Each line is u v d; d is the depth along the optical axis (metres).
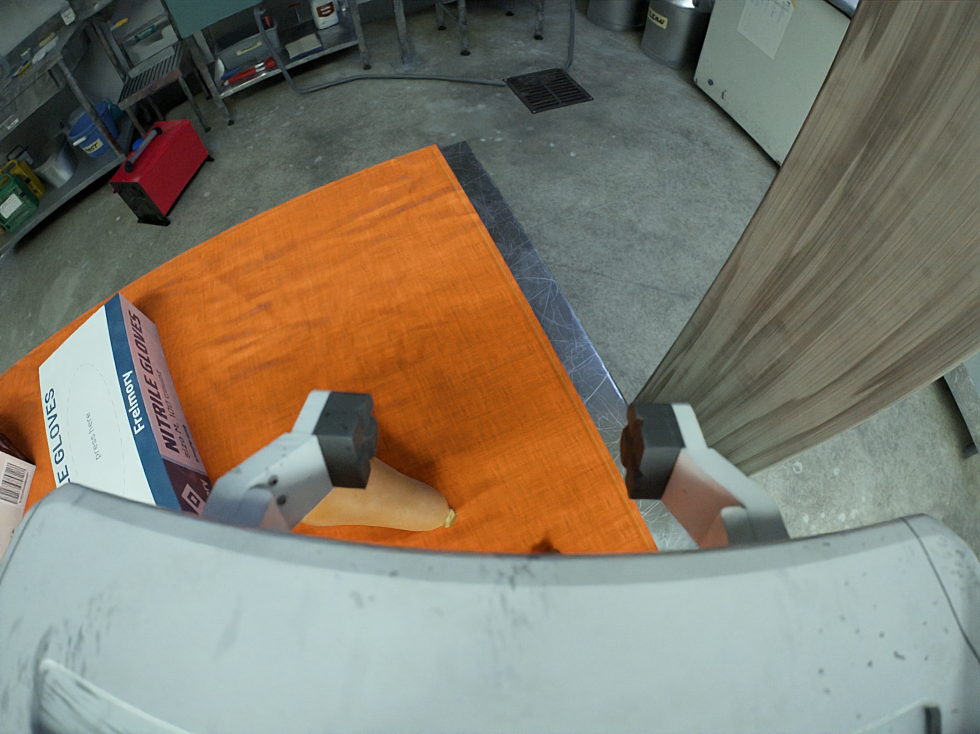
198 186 1.729
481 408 0.354
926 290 0.149
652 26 1.840
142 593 0.055
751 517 0.079
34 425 0.354
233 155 1.793
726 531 0.077
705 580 0.062
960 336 0.135
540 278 0.399
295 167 1.720
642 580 0.063
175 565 0.060
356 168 1.692
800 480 1.170
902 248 0.155
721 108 1.828
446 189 0.442
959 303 0.131
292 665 0.051
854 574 0.058
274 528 0.083
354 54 2.074
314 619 0.057
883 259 0.169
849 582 0.057
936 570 0.054
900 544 0.060
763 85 1.467
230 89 1.735
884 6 0.101
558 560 0.067
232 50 1.727
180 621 0.053
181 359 0.379
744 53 1.461
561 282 1.451
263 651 0.052
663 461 0.099
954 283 0.131
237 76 1.756
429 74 1.942
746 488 0.085
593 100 1.828
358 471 0.105
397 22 1.746
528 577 0.064
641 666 0.052
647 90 1.868
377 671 0.052
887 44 0.112
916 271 0.151
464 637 0.056
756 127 1.628
